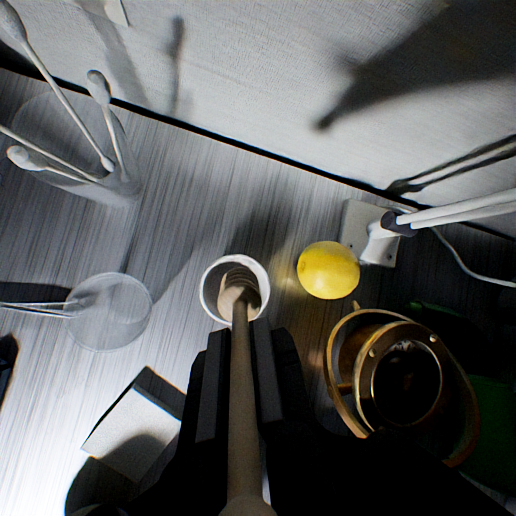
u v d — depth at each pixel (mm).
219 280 257
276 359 76
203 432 60
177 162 255
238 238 267
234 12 142
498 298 362
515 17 117
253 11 139
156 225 247
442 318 310
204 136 264
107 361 230
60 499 216
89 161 234
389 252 302
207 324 255
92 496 222
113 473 227
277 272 277
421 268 329
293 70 172
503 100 160
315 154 273
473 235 355
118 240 237
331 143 246
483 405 291
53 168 128
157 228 247
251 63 174
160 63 191
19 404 212
